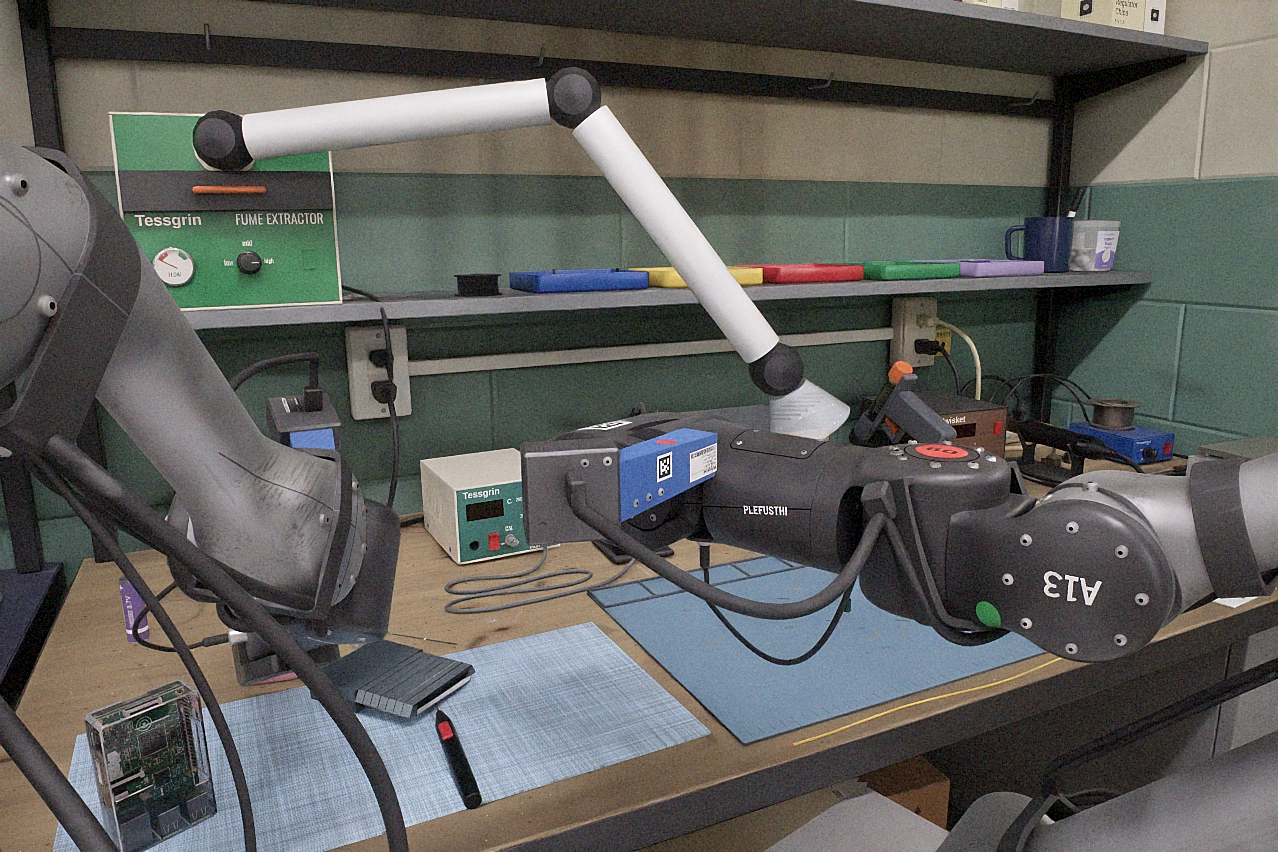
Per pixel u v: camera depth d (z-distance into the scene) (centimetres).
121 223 24.6
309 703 68.7
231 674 73.9
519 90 79.5
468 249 115.2
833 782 63.1
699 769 60.1
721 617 49.8
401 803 56.3
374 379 109.0
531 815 55.4
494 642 79.7
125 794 51.4
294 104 103.0
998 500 37.5
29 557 96.7
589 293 102.2
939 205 147.8
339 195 107.1
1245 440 121.9
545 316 121.5
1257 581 30.4
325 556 37.3
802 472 42.0
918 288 122.7
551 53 115.0
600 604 86.8
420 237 112.2
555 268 120.8
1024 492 39.6
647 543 47.3
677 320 130.4
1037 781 117.8
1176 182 139.6
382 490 116.3
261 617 24.0
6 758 61.4
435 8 103.7
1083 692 74.1
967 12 110.2
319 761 60.9
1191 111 135.8
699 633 80.3
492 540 98.4
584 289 105.1
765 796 60.5
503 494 98.6
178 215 83.3
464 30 109.7
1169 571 31.8
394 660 71.8
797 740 63.4
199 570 23.1
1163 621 31.7
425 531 110.4
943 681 70.8
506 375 120.7
